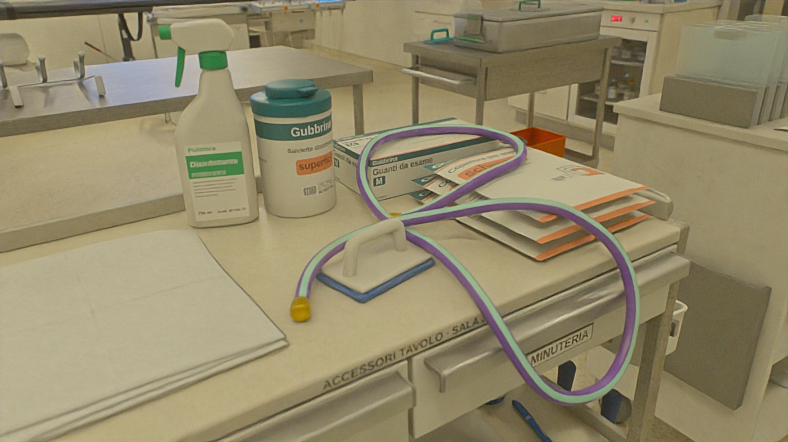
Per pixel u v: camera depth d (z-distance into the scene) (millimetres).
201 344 577
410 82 6108
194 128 782
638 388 931
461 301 656
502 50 2366
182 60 767
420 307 647
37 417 493
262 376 549
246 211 840
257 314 626
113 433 489
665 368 1490
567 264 726
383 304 654
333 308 648
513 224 753
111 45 6936
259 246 786
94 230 837
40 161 4035
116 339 588
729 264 1323
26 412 498
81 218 822
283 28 5576
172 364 551
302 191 847
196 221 828
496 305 651
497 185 802
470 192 835
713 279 1329
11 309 636
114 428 494
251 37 5470
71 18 6644
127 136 4536
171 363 552
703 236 1356
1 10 4375
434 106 5193
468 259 743
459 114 4935
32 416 494
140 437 484
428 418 648
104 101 1570
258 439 519
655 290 764
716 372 1378
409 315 633
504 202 732
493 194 788
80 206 3319
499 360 633
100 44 6874
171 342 581
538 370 733
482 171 845
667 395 1542
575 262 730
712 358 1378
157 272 696
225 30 760
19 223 3128
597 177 811
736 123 1247
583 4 2672
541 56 2460
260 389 533
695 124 1299
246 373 553
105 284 677
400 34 6508
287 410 541
